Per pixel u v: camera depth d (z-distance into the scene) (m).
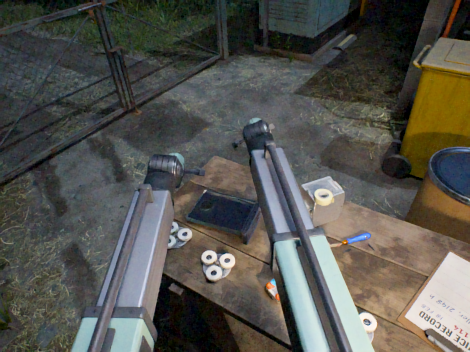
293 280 0.471
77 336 0.426
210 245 1.098
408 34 4.711
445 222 1.541
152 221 0.575
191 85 3.819
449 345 0.816
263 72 3.986
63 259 2.073
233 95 3.584
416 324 0.865
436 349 0.818
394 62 4.021
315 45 4.119
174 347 1.639
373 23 5.127
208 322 1.143
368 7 5.730
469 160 1.595
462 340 0.830
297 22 4.000
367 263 1.016
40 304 1.849
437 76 1.930
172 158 0.713
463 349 0.814
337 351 0.396
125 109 3.293
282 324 0.889
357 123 3.056
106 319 0.414
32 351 1.658
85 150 2.952
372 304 0.917
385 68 3.907
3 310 1.825
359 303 0.921
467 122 1.981
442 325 0.859
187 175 2.622
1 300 1.873
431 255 1.025
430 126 2.127
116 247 0.538
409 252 1.037
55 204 2.450
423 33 2.780
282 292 0.492
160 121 3.257
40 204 2.458
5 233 2.260
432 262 1.006
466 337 0.834
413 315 0.883
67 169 2.759
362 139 2.865
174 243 1.084
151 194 0.597
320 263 0.490
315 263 0.456
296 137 2.936
